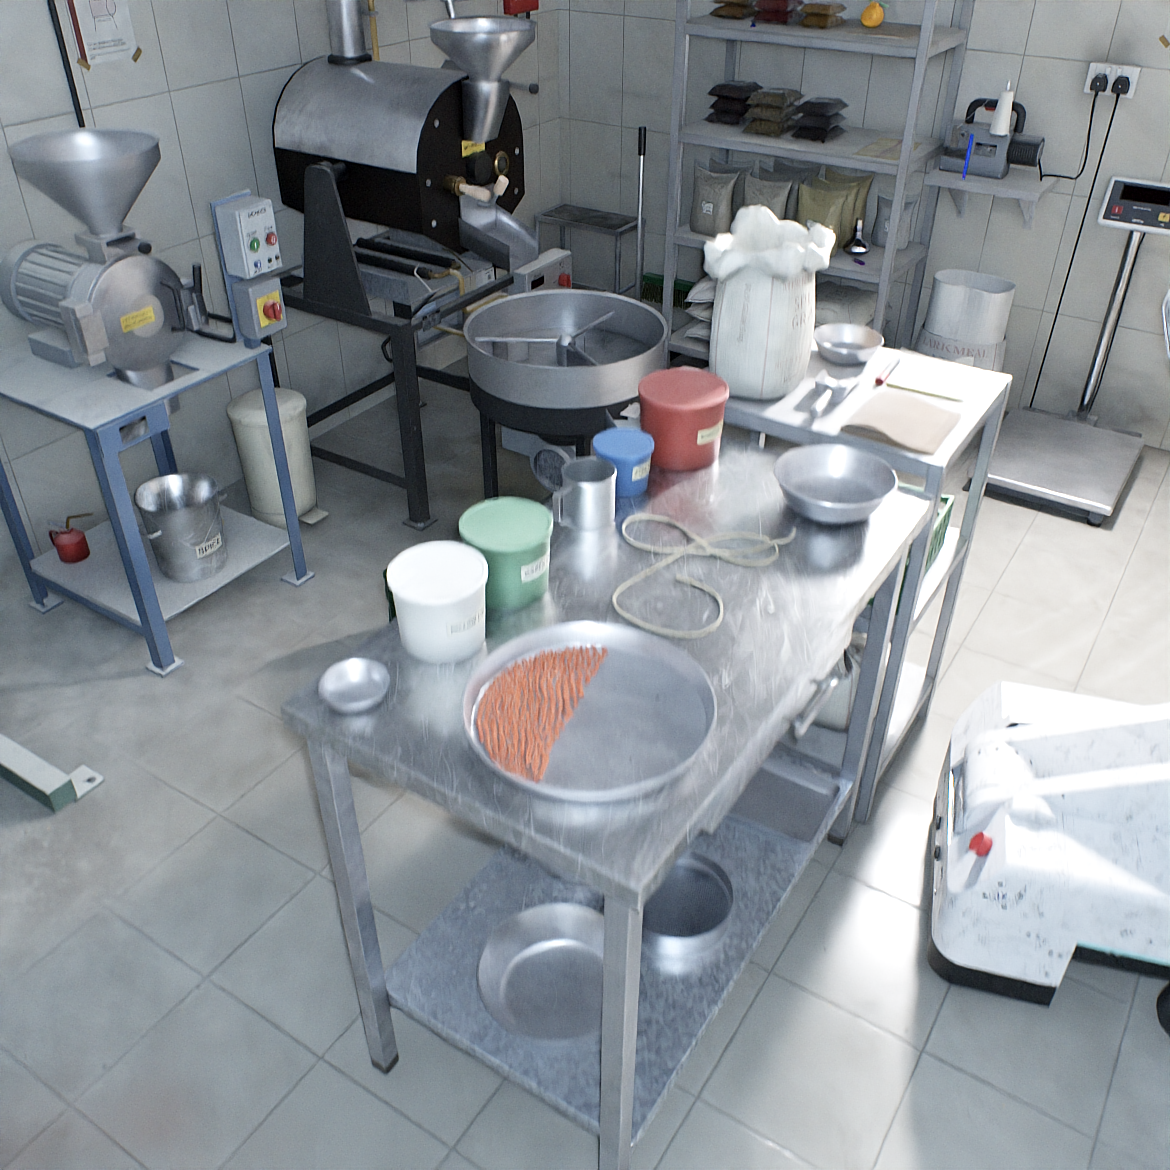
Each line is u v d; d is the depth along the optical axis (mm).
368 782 2483
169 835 2351
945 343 3772
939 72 3613
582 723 1387
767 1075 1906
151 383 2620
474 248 3040
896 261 3747
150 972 2071
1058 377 3890
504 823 1257
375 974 1752
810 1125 1833
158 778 2491
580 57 4296
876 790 2467
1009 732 2065
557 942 1887
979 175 3525
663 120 4235
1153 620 2996
